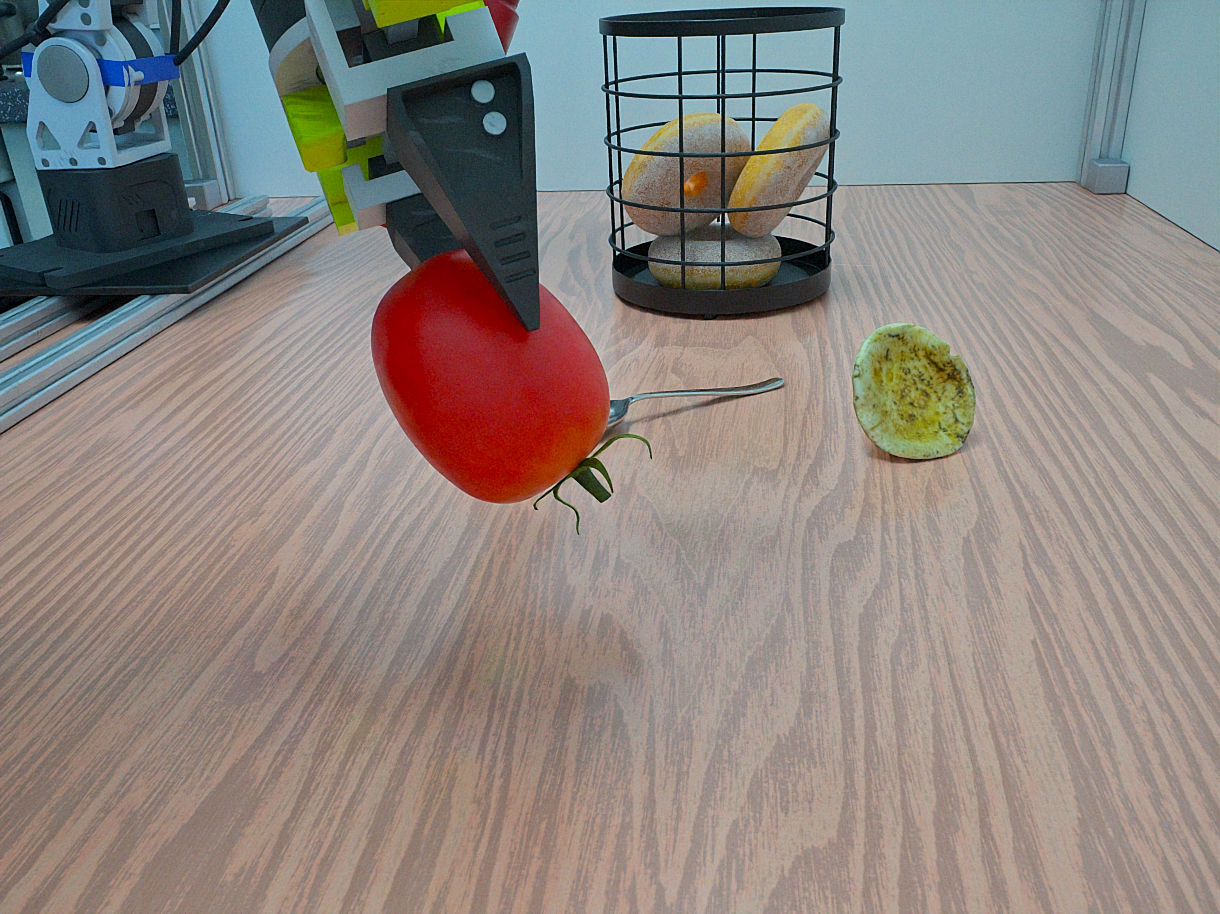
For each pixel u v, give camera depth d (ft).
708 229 2.303
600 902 0.810
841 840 0.856
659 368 1.873
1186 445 1.496
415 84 0.764
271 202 3.452
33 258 2.379
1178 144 2.649
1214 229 2.440
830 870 0.828
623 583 1.228
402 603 1.209
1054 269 2.339
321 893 0.829
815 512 1.364
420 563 1.290
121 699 1.067
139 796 0.938
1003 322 2.022
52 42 2.216
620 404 1.651
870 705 1.009
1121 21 2.915
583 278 2.436
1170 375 1.740
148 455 1.624
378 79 0.769
